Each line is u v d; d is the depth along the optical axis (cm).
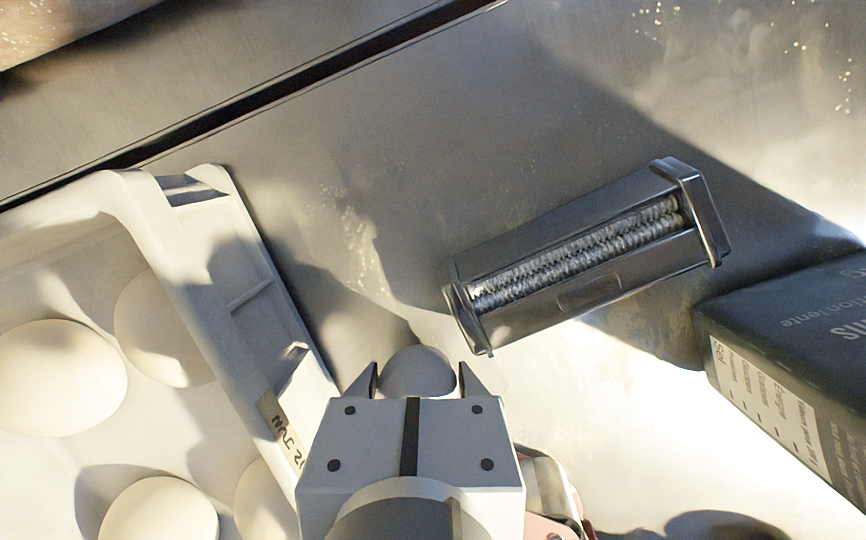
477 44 25.5
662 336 30.0
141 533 33.5
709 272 28.3
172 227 21.8
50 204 20.4
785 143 25.6
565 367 31.4
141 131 29.0
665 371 30.8
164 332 26.7
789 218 26.8
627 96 25.5
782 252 27.5
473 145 27.3
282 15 26.0
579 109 26.0
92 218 23.9
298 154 28.5
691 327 29.6
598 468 33.9
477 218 28.7
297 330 31.0
